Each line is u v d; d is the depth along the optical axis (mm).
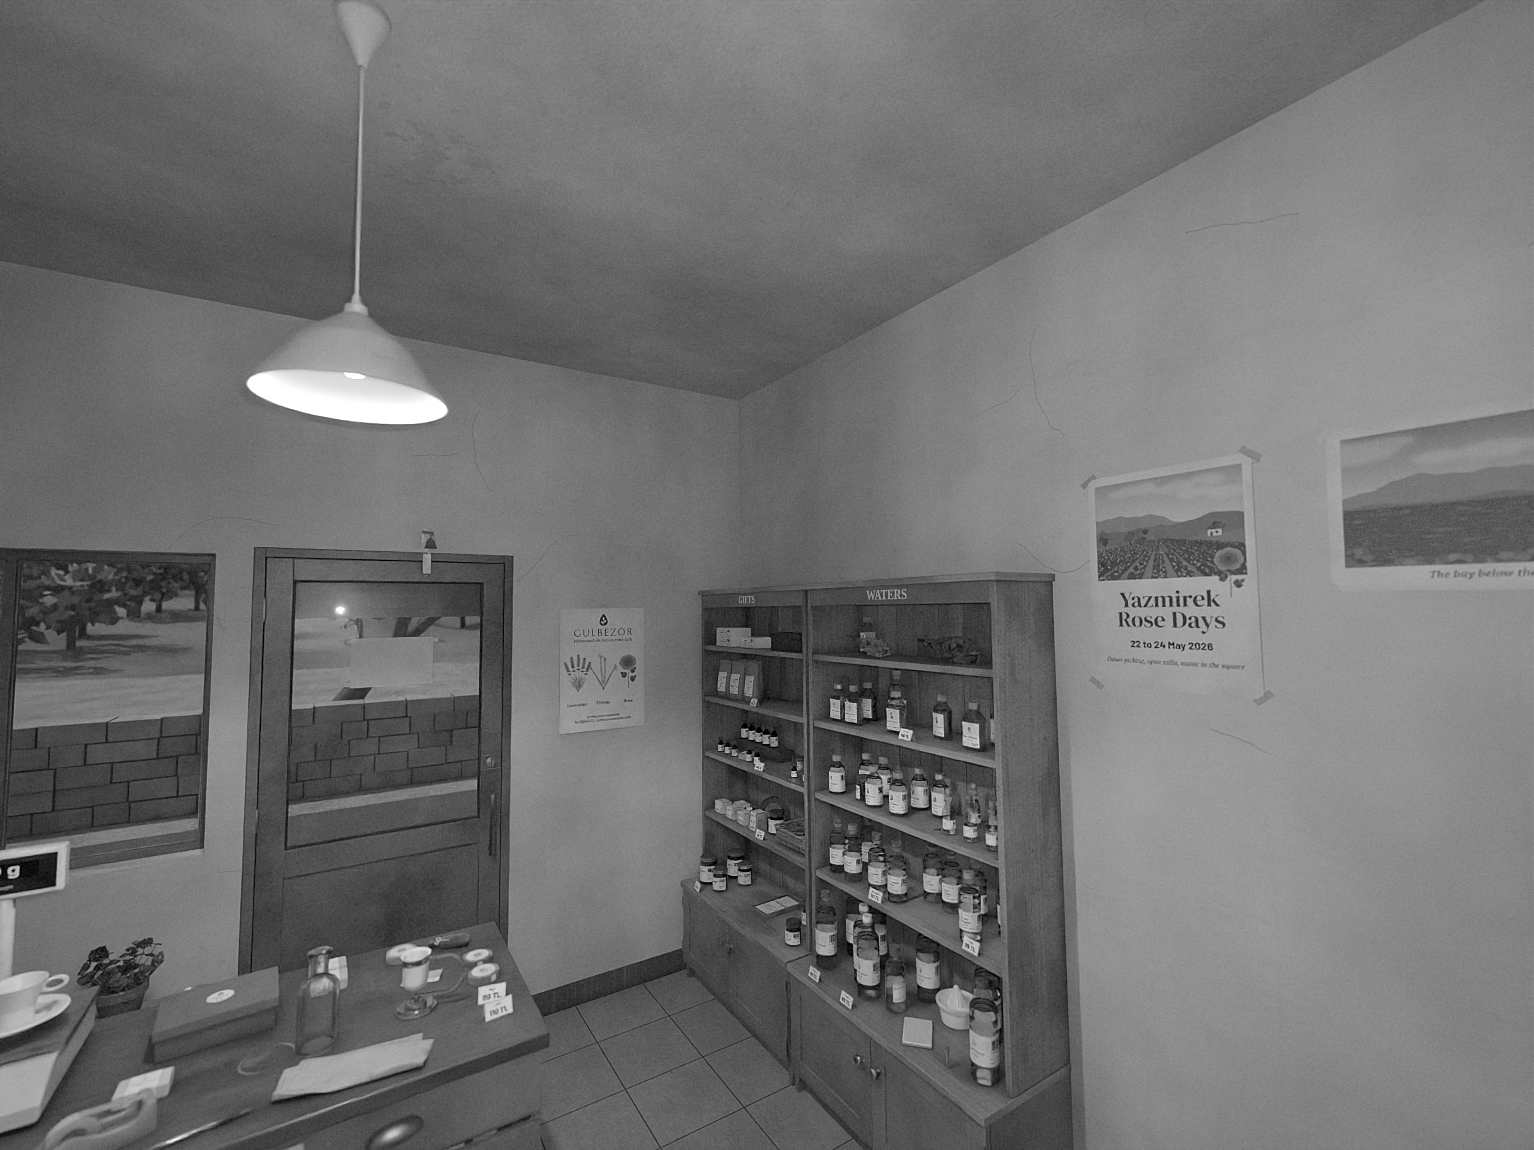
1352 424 1464
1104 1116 1893
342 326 1186
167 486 2405
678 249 2173
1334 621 1482
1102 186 1871
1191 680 1722
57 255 2181
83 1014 1381
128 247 2136
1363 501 1442
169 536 2400
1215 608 1679
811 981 2417
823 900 2621
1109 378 1930
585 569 3214
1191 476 1734
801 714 2789
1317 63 1457
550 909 3040
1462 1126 1301
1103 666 1921
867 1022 2176
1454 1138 1309
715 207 1949
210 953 2398
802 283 2407
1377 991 1408
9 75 1457
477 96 1523
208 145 1676
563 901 3073
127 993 2120
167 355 2425
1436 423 1350
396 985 1651
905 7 1309
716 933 3047
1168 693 1773
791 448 3290
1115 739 1890
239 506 2512
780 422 3379
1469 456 1310
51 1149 1110
